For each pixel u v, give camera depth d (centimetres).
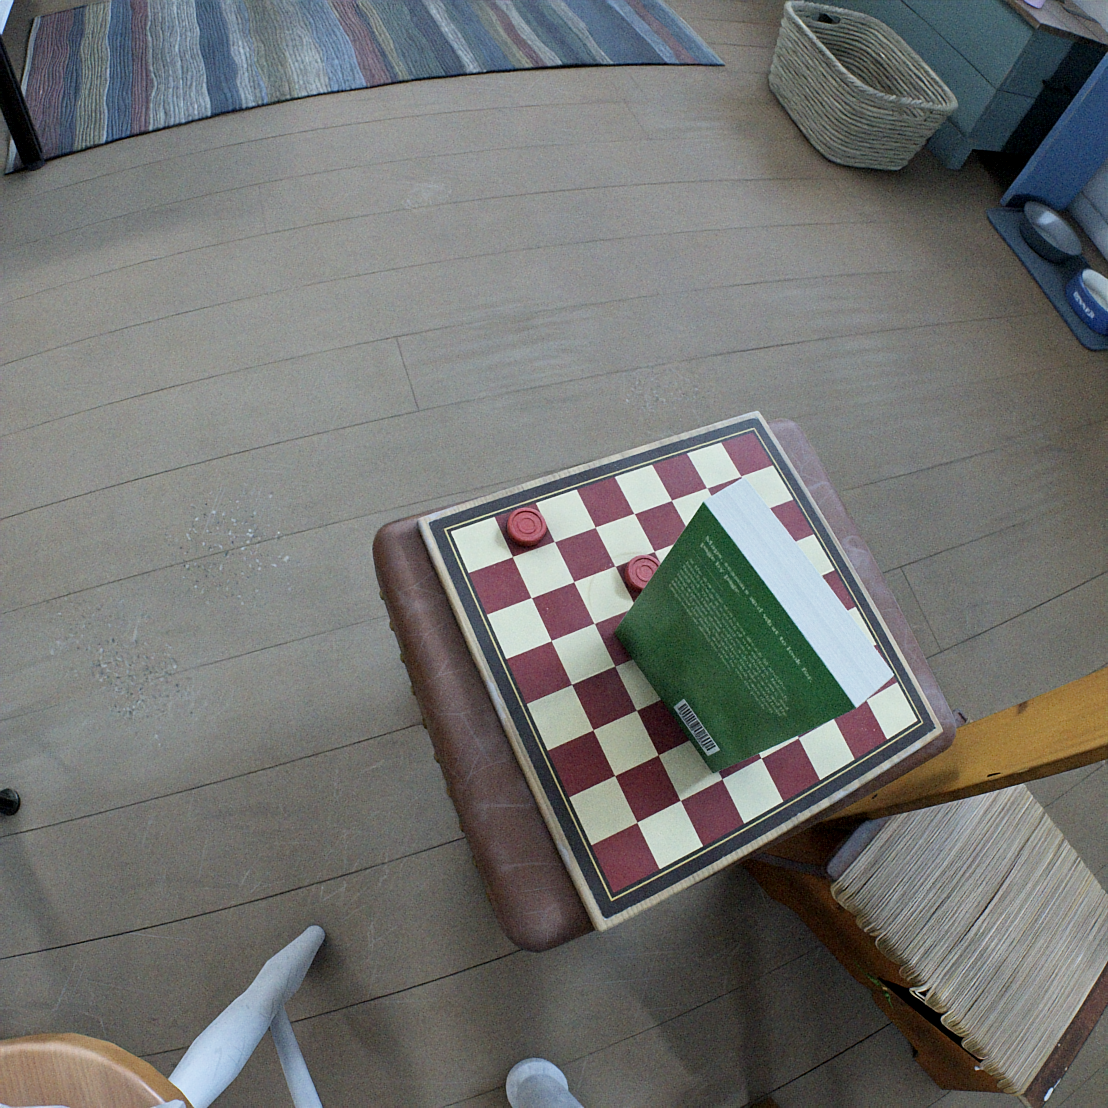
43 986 63.7
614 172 131.7
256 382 99.4
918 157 158.9
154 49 128.7
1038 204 153.6
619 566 55.1
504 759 49.1
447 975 74.8
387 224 116.0
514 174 126.5
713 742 47.5
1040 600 109.9
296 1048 54.5
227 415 96.5
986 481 117.7
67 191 108.7
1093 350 141.6
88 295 100.5
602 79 145.7
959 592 107.1
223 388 98.1
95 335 97.8
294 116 124.7
